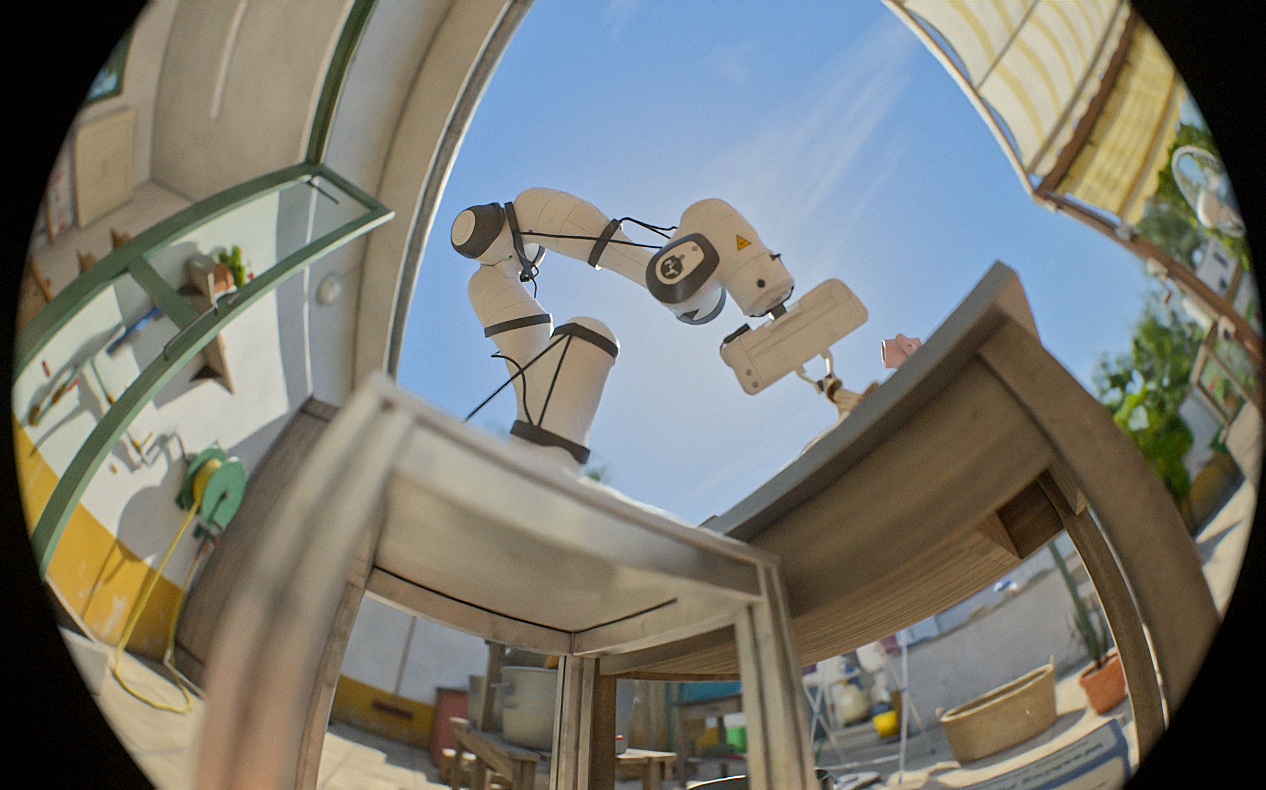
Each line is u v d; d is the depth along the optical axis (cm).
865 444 31.8
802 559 34.3
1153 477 6.9
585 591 35.9
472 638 285.7
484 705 105.4
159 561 54.9
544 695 83.3
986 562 29.9
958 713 90.6
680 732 201.5
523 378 54.3
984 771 43.6
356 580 31.8
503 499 20.2
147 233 36.4
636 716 240.2
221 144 108.3
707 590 26.1
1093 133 62.9
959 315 24.3
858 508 31.2
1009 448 19.5
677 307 51.1
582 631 48.3
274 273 73.1
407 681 220.6
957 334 24.1
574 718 38.7
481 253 60.4
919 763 88.3
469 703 126.8
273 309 124.8
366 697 187.4
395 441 17.4
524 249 67.1
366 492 14.6
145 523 49.3
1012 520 40.3
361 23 71.5
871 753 149.8
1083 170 77.1
